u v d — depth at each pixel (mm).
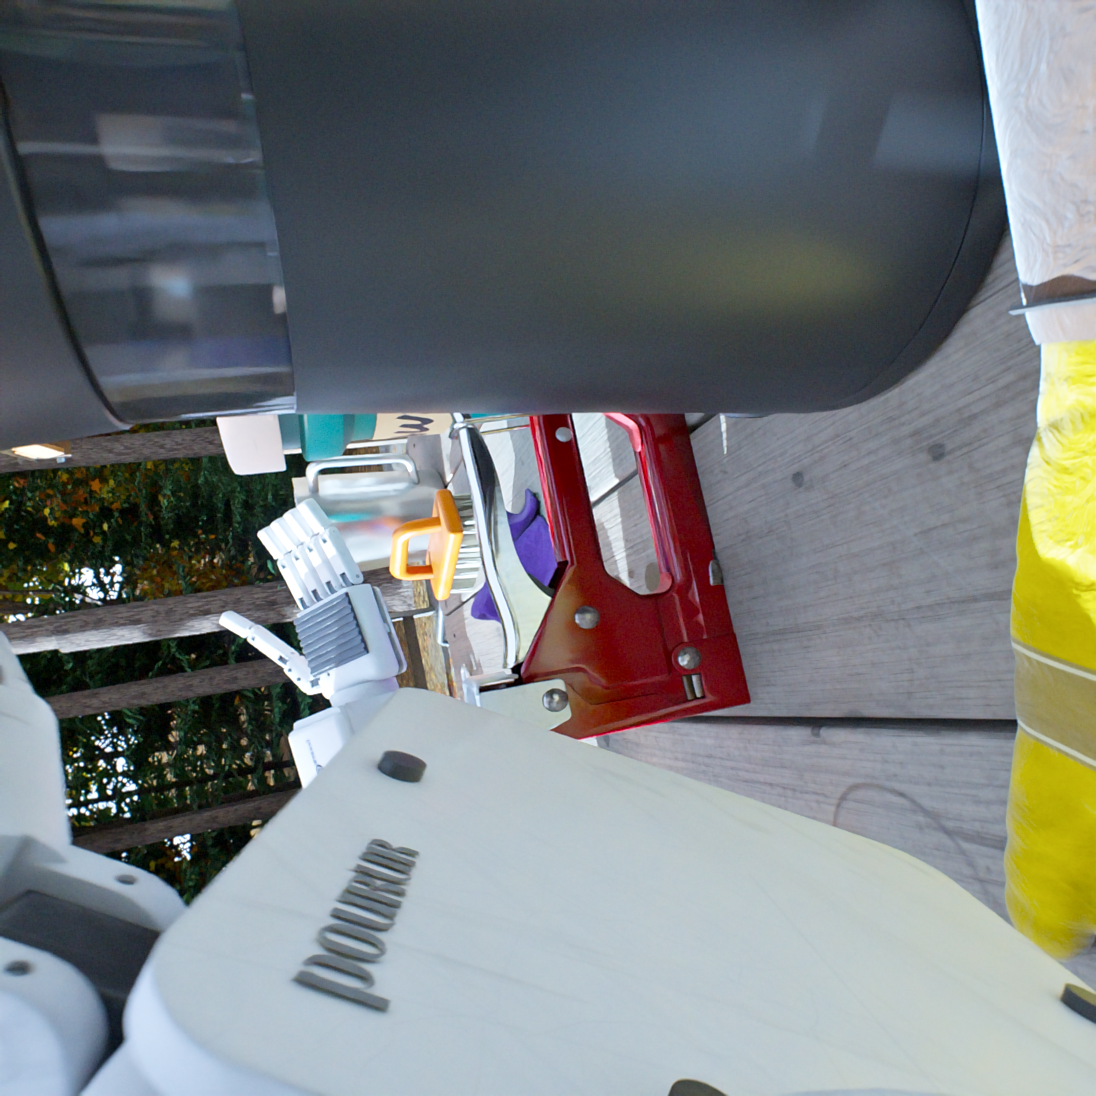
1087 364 161
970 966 73
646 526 419
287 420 382
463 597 925
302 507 627
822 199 177
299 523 636
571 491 340
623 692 331
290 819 55
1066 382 167
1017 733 200
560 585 332
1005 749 219
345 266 161
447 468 896
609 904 59
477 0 159
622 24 163
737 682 344
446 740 89
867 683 270
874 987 61
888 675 259
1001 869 227
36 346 155
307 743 570
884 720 287
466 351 184
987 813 229
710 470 347
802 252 183
